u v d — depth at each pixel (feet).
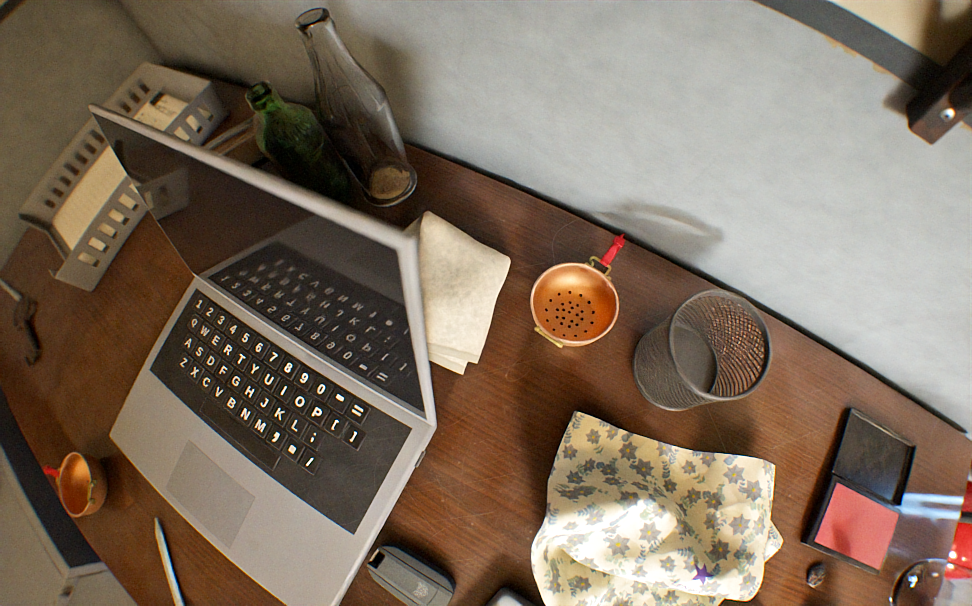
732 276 1.200
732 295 0.880
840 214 0.746
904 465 0.955
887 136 0.531
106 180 1.537
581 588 0.882
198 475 1.040
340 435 1.075
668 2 0.586
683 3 0.572
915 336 0.860
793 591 0.876
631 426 1.096
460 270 1.155
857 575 0.860
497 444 1.101
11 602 0.943
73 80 1.509
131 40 1.702
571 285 1.233
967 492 0.991
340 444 1.067
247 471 1.045
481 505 1.045
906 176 0.561
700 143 0.839
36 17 1.146
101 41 1.539
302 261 0.668
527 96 1.007
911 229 0.638
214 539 0.971
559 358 1.175
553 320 1.207
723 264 1.176
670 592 0.886
